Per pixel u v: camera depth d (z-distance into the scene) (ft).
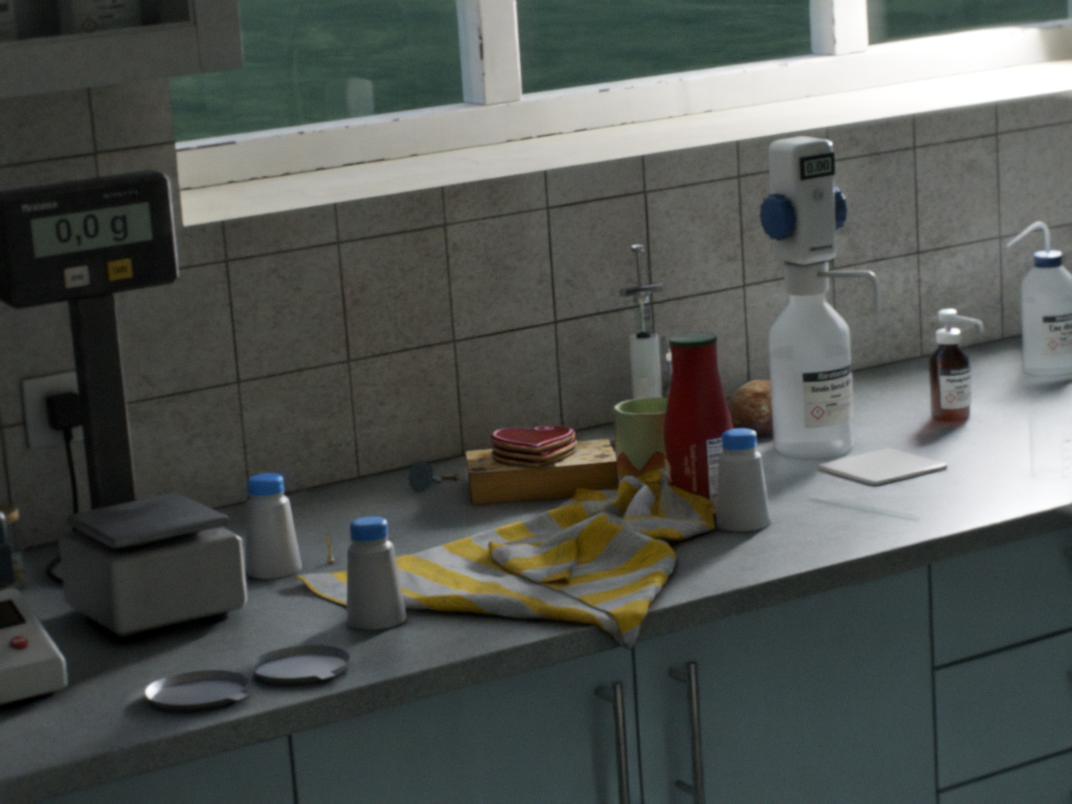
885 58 13.051
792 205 10.523
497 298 11.105
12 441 10.077
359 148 11.607
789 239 10.581
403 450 10.989
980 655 10.062
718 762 9.447
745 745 9.499
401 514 10.310
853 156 11.968
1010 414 11.207
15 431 10.077
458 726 8.837
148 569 8.893
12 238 8.922
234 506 10.586
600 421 11.485
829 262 11.998
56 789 7.885
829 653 9.633
